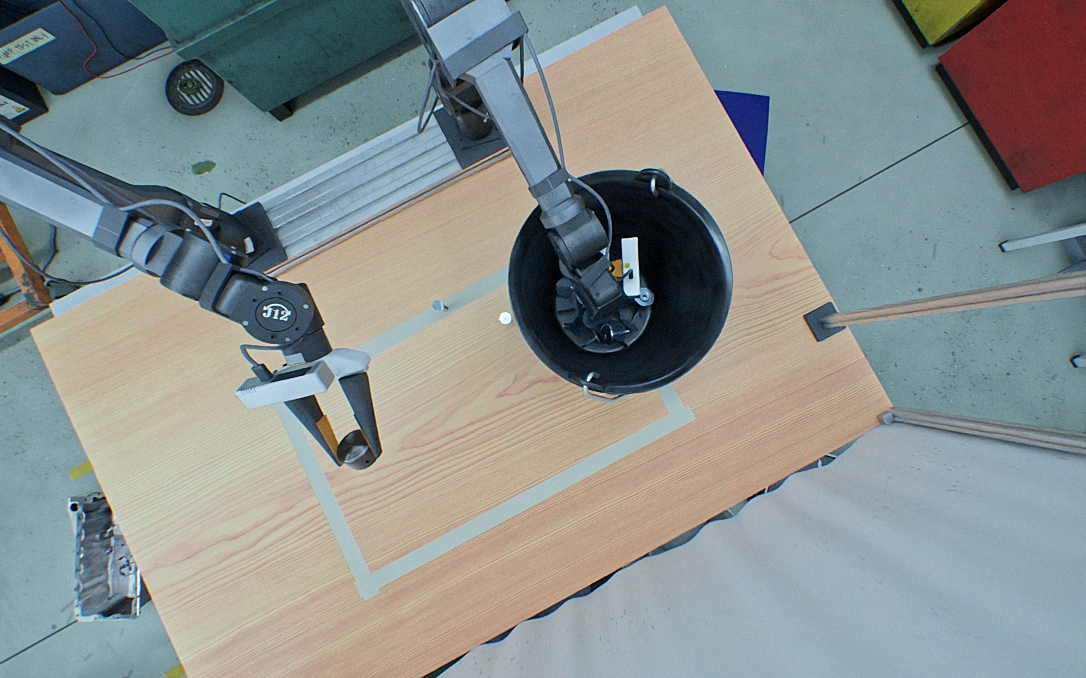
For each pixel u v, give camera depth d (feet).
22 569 5.105
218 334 2.759
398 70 5.469
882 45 5.485
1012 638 1.258
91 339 2.758
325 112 5.437
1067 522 1.511
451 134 2.680
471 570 2.671
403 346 2.754
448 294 2.774
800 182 5.379
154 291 2.776
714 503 2.694
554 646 2.326
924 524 1.819
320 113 5.436
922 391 5.223
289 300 1.338
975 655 1.248
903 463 2.284
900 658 1.376
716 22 5.504
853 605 1.638
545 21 5.507
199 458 2.713
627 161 2.825
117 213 1.310
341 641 2.646
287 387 1.429
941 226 5.344
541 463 2.709
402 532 2.685
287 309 1.341
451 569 2.671
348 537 2.682
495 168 2.823
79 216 1.308
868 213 5.355
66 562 5.109
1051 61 4.322
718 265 1.935
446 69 1.385
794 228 5.344
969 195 5.368
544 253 2.244
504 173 2.821
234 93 5.452
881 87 5.451
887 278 5.306
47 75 5.174
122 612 4.786
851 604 1.647
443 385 2.739
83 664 5.040
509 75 1.418
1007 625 1.300
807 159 5.396
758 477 2.703
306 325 1.373
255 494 2.699
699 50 5.482
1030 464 1.813
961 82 5.117
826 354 2.749
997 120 4.982
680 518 2.689
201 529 2.687
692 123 2.840
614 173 1.931
